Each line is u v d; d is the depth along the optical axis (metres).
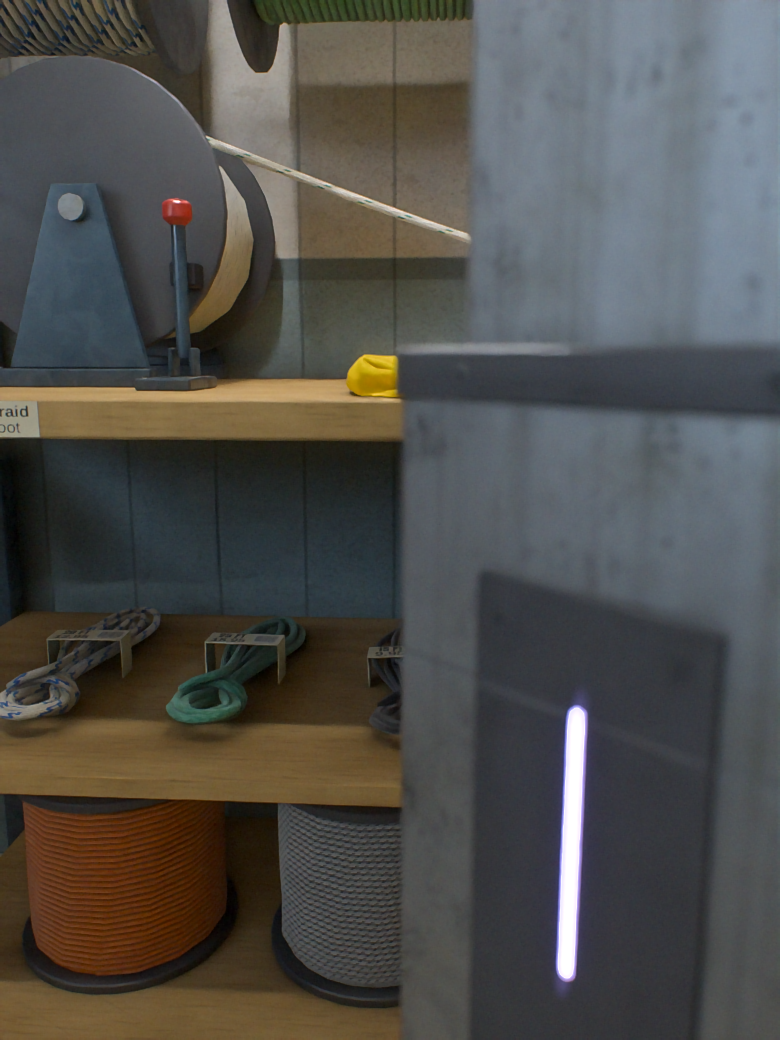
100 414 0.712
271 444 1.277
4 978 1.019
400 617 1.315
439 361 0.260
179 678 1.053
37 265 0.908
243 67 1.179
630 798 0.225
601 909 0.238
